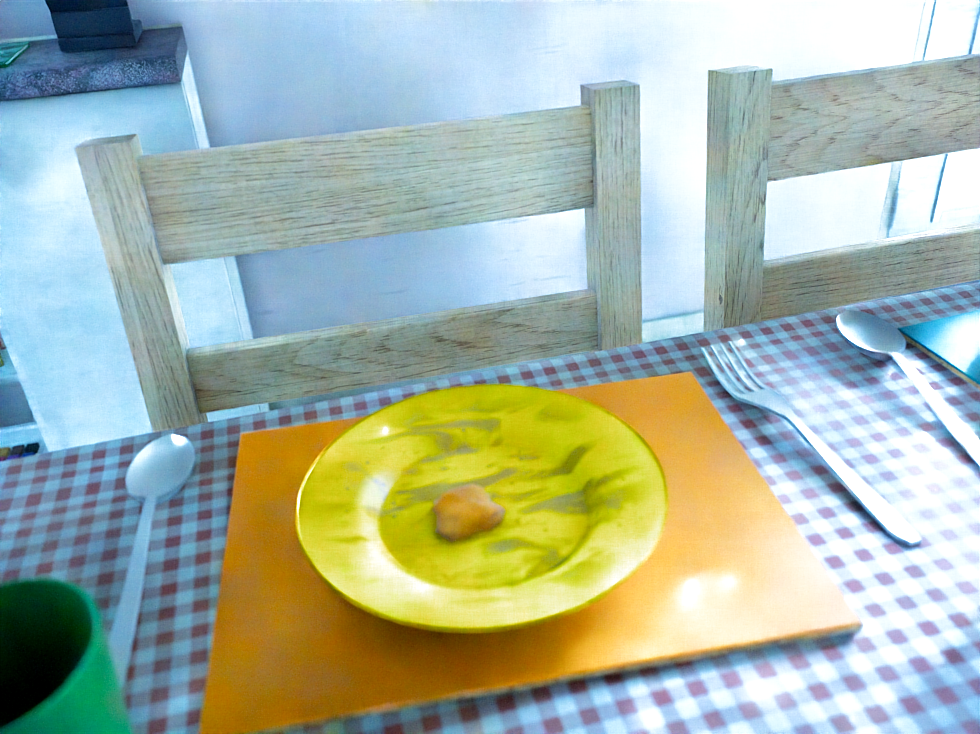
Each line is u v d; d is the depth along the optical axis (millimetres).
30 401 1520
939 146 716
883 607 404
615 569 400
